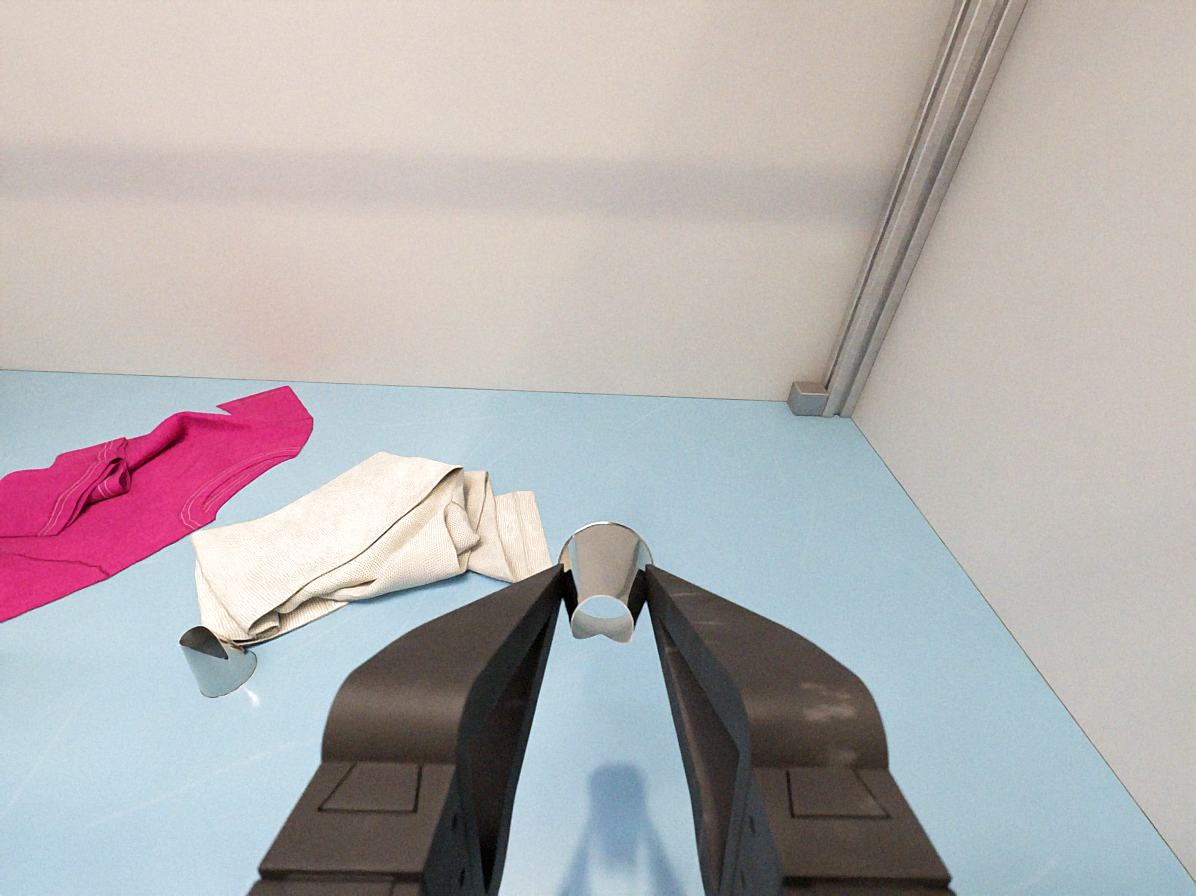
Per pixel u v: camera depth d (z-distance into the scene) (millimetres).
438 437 570
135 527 435
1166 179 275
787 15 416
